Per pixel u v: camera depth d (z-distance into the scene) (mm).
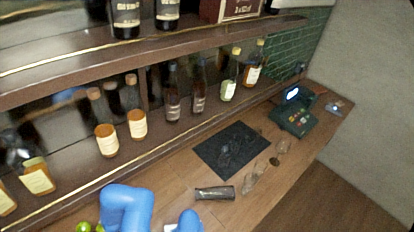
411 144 1627
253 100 1069
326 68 2033
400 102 1609
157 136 807
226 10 660
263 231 1792
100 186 622
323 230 1827
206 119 915
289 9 1238
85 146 730
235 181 1145
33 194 565
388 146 1812
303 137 1481
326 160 2417
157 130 832
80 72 389
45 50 435
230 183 1132
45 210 537
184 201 1026
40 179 519
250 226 961
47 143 657
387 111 1724
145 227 542
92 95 537
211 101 1023
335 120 1685
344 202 2073
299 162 1297
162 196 1033
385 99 1705
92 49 386
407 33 1369
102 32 539
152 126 846
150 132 820
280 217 1906
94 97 543
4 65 374
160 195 1036
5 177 586
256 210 1026
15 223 462
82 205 924
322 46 1979
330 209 2002
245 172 1198
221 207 1022
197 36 580
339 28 1792
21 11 418
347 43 1790
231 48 1068
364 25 1621
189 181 1115
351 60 1820
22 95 333
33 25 455
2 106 316
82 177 636
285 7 1206
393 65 1557
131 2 453
